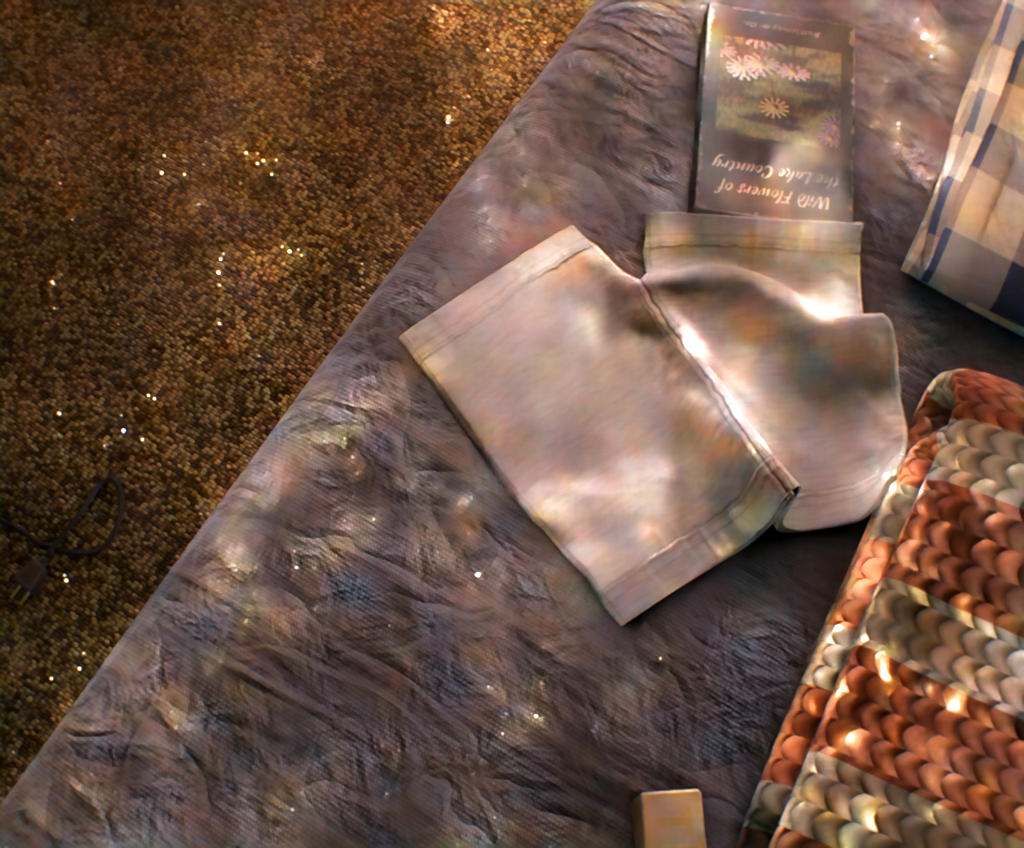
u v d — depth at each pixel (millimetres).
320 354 1437
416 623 757
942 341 839
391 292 851
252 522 786
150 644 760
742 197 842
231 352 1435
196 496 1373
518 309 824
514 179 876
